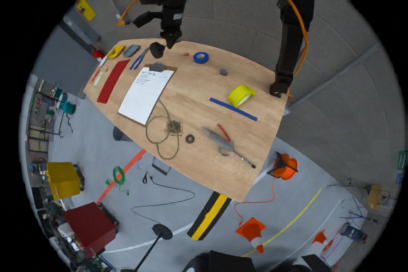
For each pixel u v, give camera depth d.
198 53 0.424
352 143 0.380
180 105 0.414
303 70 0.331
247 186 0.376
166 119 0.409
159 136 0.402
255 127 0.400
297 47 0.156
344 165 0.648
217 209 1.121
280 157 1.082
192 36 0.444
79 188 1.006
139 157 1.249
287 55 0.196
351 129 0.326
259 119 0.403
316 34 0.142
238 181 0.379
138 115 0.410
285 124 0.873
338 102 0.303
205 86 0.422
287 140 1.151
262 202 1.156
